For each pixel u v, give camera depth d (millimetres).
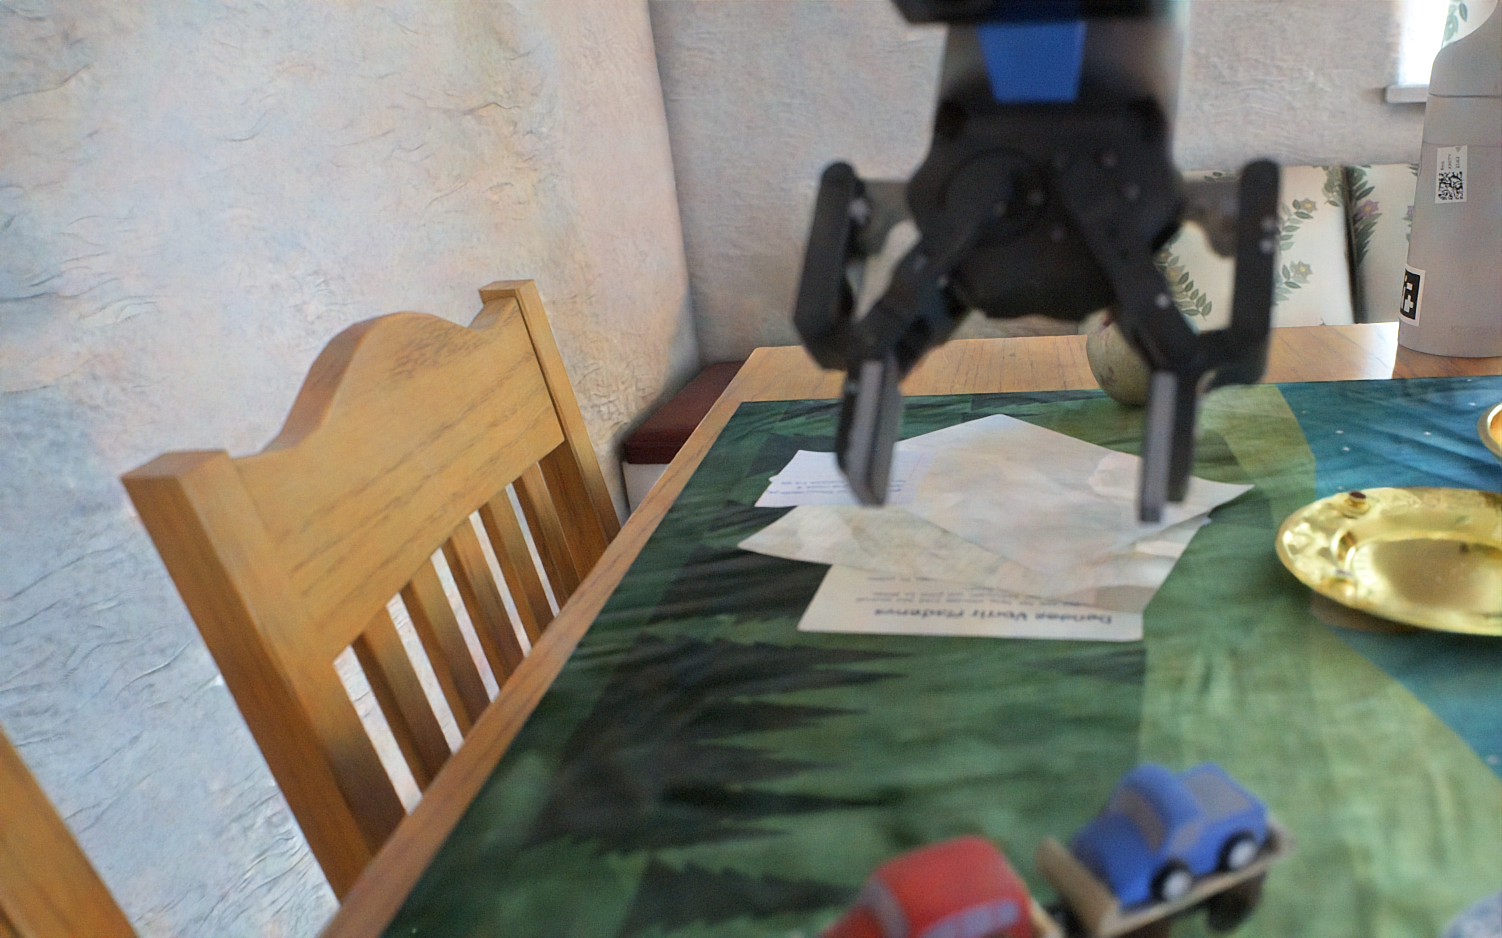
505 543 670
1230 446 685
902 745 420
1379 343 874
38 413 833
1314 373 813
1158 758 404
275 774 481
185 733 970
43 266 833
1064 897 308
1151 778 307
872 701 448
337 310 1155
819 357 352
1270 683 444
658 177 1958
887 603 522
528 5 1512
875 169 1972
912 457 690
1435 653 458
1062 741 416
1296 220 1774
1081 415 753
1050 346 918
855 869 359
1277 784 387
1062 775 398
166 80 938
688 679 471
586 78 1680
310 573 488
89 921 358
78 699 867
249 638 452
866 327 337
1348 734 411
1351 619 486
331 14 1141
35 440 830
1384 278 1733
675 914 345
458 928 345
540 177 1550
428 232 1304
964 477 654
